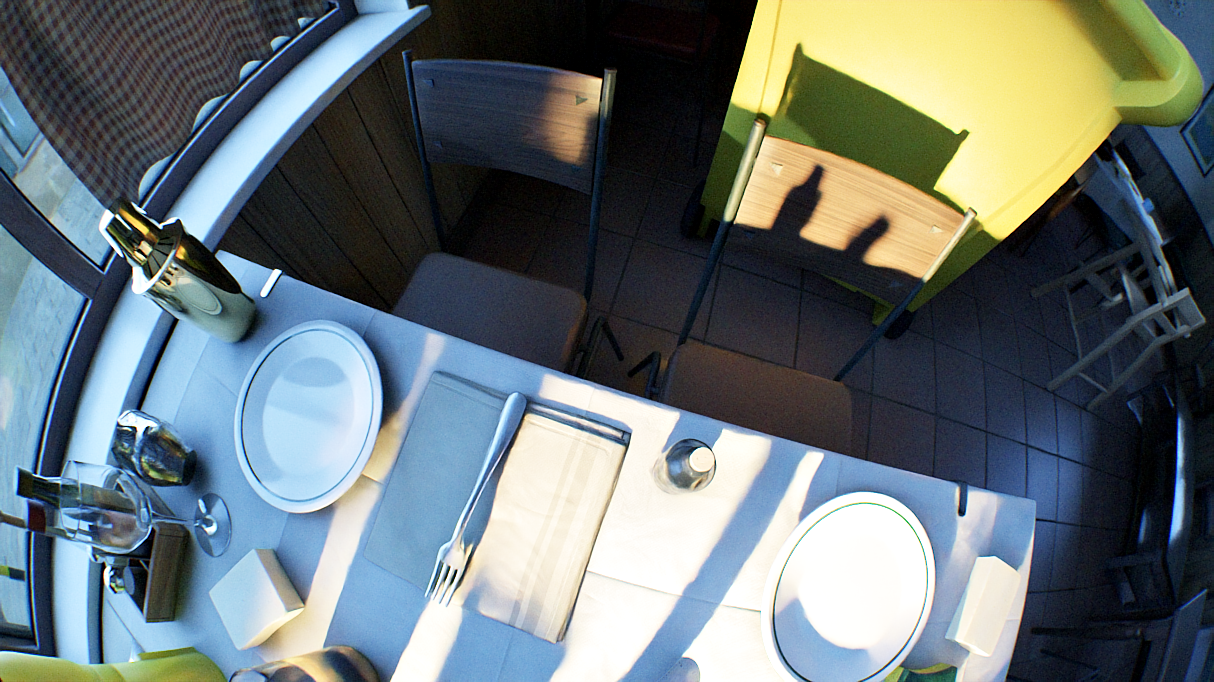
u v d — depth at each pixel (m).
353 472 0.313
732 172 1.012
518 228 1.368
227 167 0.465
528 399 0.367
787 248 0.568
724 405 0.670
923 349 1.239
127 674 0.096
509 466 0.340
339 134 0.648
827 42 0.611
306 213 0.639
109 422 0.283
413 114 0.578
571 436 0.353
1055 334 1.305
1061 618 0.748
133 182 0.254
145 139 0.247
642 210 1.418
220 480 0.308
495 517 0.322
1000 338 1.274
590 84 0.486
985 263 1.436
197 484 0.302
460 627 0.282
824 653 0.269
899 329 1.118
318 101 0.531
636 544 0.319
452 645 0.274
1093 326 1.350
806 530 0.309
